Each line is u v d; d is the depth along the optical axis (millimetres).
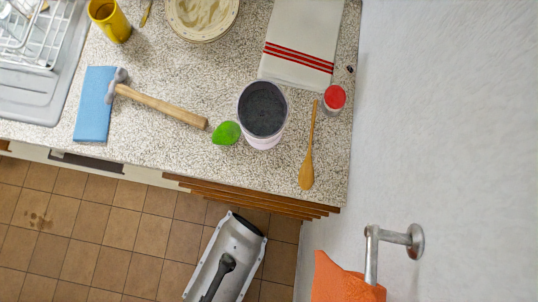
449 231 288
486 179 247
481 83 270
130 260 1533
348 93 766
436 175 325
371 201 528
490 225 235
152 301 1485
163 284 1504
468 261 255
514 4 241
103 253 1541
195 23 792
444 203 302
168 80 776
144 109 757
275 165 720
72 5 838
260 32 810
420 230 336
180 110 728
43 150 1012
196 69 783
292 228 1569
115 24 739
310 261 1143
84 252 1543
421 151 366
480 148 259
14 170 1649
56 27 820
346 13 824
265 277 1511
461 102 296
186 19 785
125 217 1585
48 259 1535
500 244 223
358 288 331
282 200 746
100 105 749
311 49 789
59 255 1540
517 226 209
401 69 469
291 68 775
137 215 1588
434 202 321
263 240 1292
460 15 319
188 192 1498
